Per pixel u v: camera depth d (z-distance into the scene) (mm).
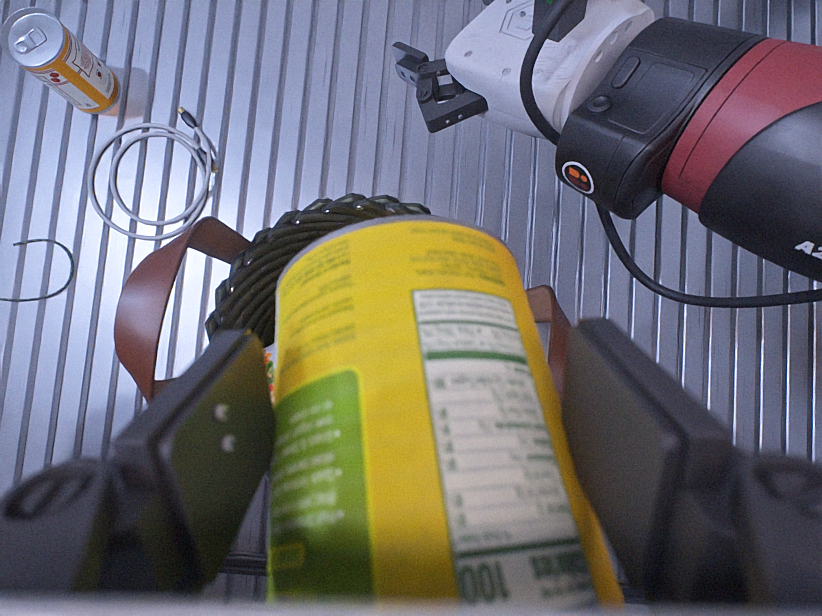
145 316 223
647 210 607
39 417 573
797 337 597
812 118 176
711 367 592
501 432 81
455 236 106
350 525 74
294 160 605
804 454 585
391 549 70
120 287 587
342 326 94
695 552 52
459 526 71
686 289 600
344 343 92
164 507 61
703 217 225
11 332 587
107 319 584
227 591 566
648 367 67
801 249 193
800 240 191
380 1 624
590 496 80
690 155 213
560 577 70
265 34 618
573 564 73
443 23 625
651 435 57
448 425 80
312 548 76
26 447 570
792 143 180
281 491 89
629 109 222
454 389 84
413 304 93
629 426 63
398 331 90
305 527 79
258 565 543
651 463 57
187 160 602
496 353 91
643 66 223
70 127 615
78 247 599
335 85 626
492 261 108
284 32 620
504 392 86
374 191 615
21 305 584
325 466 82
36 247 590
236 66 614
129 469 59
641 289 598
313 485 82
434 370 85
